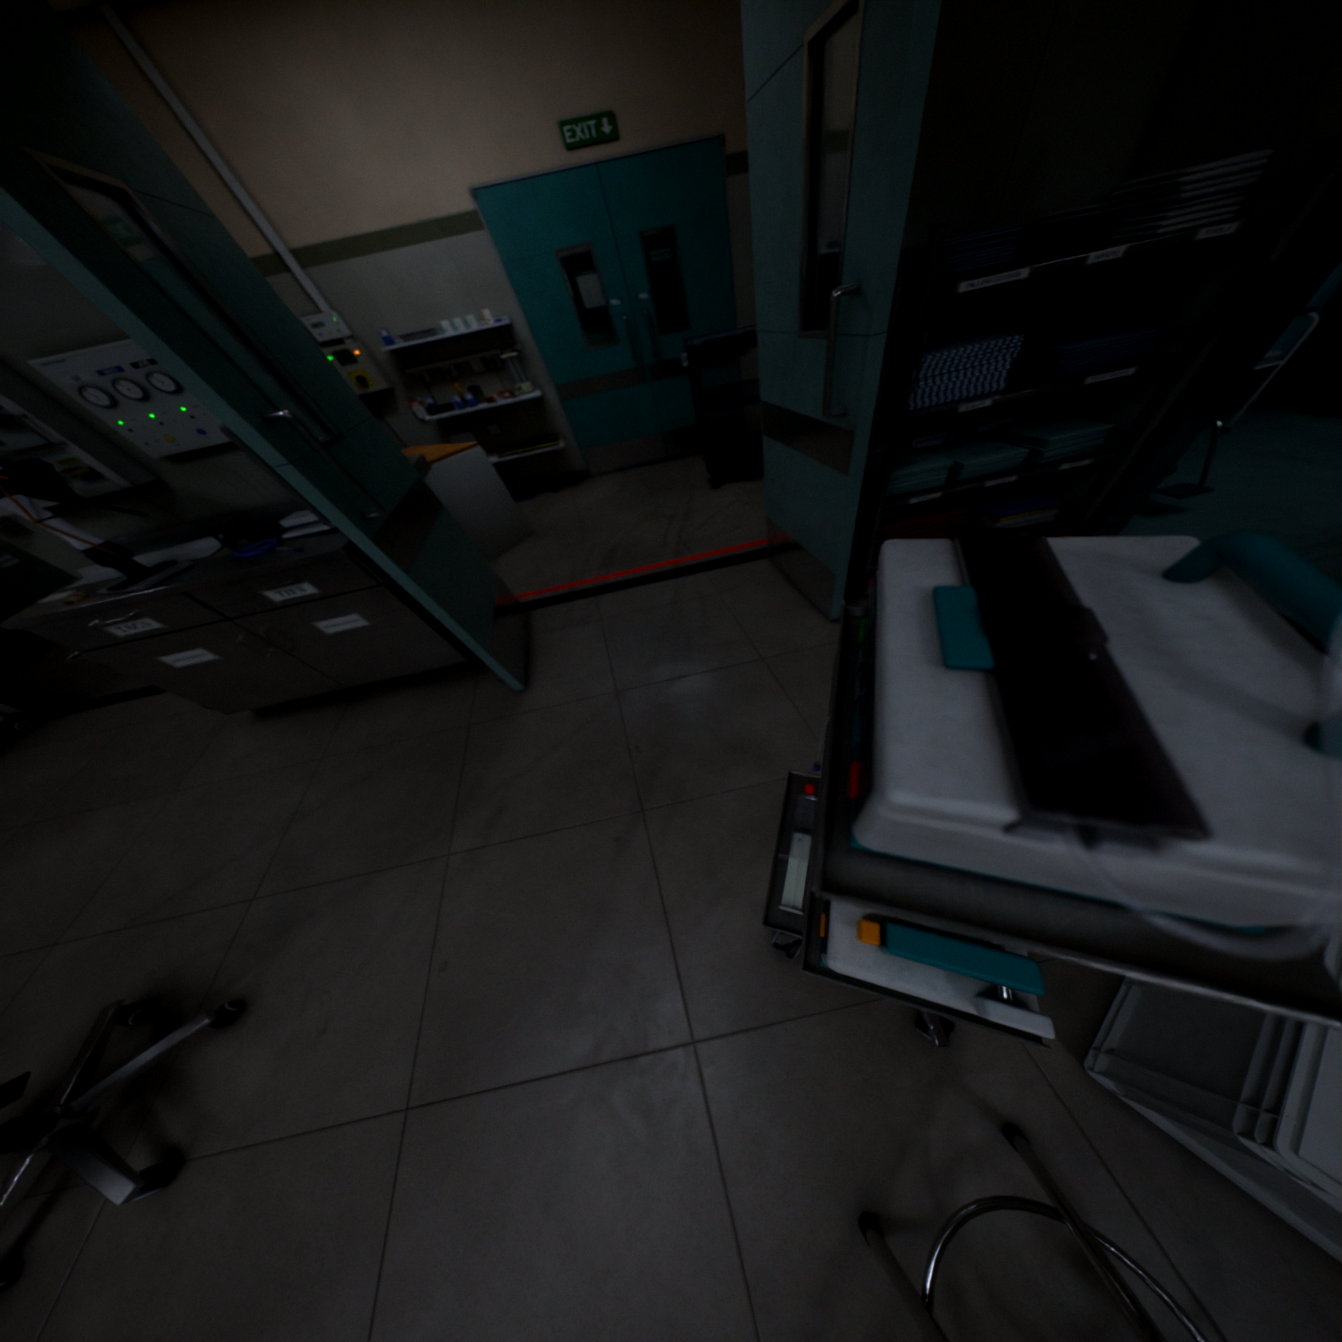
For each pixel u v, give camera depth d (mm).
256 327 1013
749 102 1030
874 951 298
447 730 1689
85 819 1648
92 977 1176
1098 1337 576
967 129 1155
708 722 1499
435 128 2249
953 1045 806
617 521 3030
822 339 1116
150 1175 819
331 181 2324
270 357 1027
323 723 1852
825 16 752
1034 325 1594
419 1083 892
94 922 1304
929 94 1093
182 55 1960
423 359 3018
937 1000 275
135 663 1545
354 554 1382
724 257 2877
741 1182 725
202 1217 798
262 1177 825
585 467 3864
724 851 1151
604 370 3278
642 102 2305
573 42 2120
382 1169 807
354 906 1206
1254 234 1126
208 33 1930
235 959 1149
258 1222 782
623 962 995
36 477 1006
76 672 2634
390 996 1022
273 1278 730
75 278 673
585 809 1318
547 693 1757
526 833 1289
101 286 685
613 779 1385
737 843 1161
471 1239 727
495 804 1387
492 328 2951
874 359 993
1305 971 148
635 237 2719
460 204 2476
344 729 1798
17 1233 823
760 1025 872
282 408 1370
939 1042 744
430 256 2618
